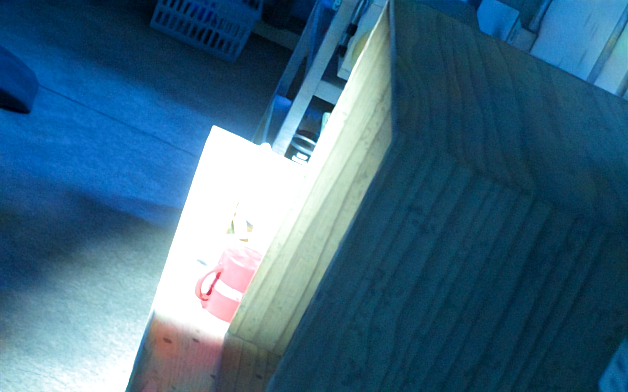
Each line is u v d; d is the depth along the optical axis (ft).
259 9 22.148
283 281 7.375
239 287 7.593
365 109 7.072
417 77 5.750
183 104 19.558
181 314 7.531
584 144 5.977
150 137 18.058
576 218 5.088
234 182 9.087
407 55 5.973
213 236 8.523
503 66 6.535
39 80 18.086
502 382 5.299
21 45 18.842
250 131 19.783
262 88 21.574
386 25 6.936
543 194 5.143
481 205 5.085
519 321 5.219
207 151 9.627
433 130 5.231
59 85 18.230
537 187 5.183
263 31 23.000
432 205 5.091
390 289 5.198
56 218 15.069
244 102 20.693
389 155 5.039
